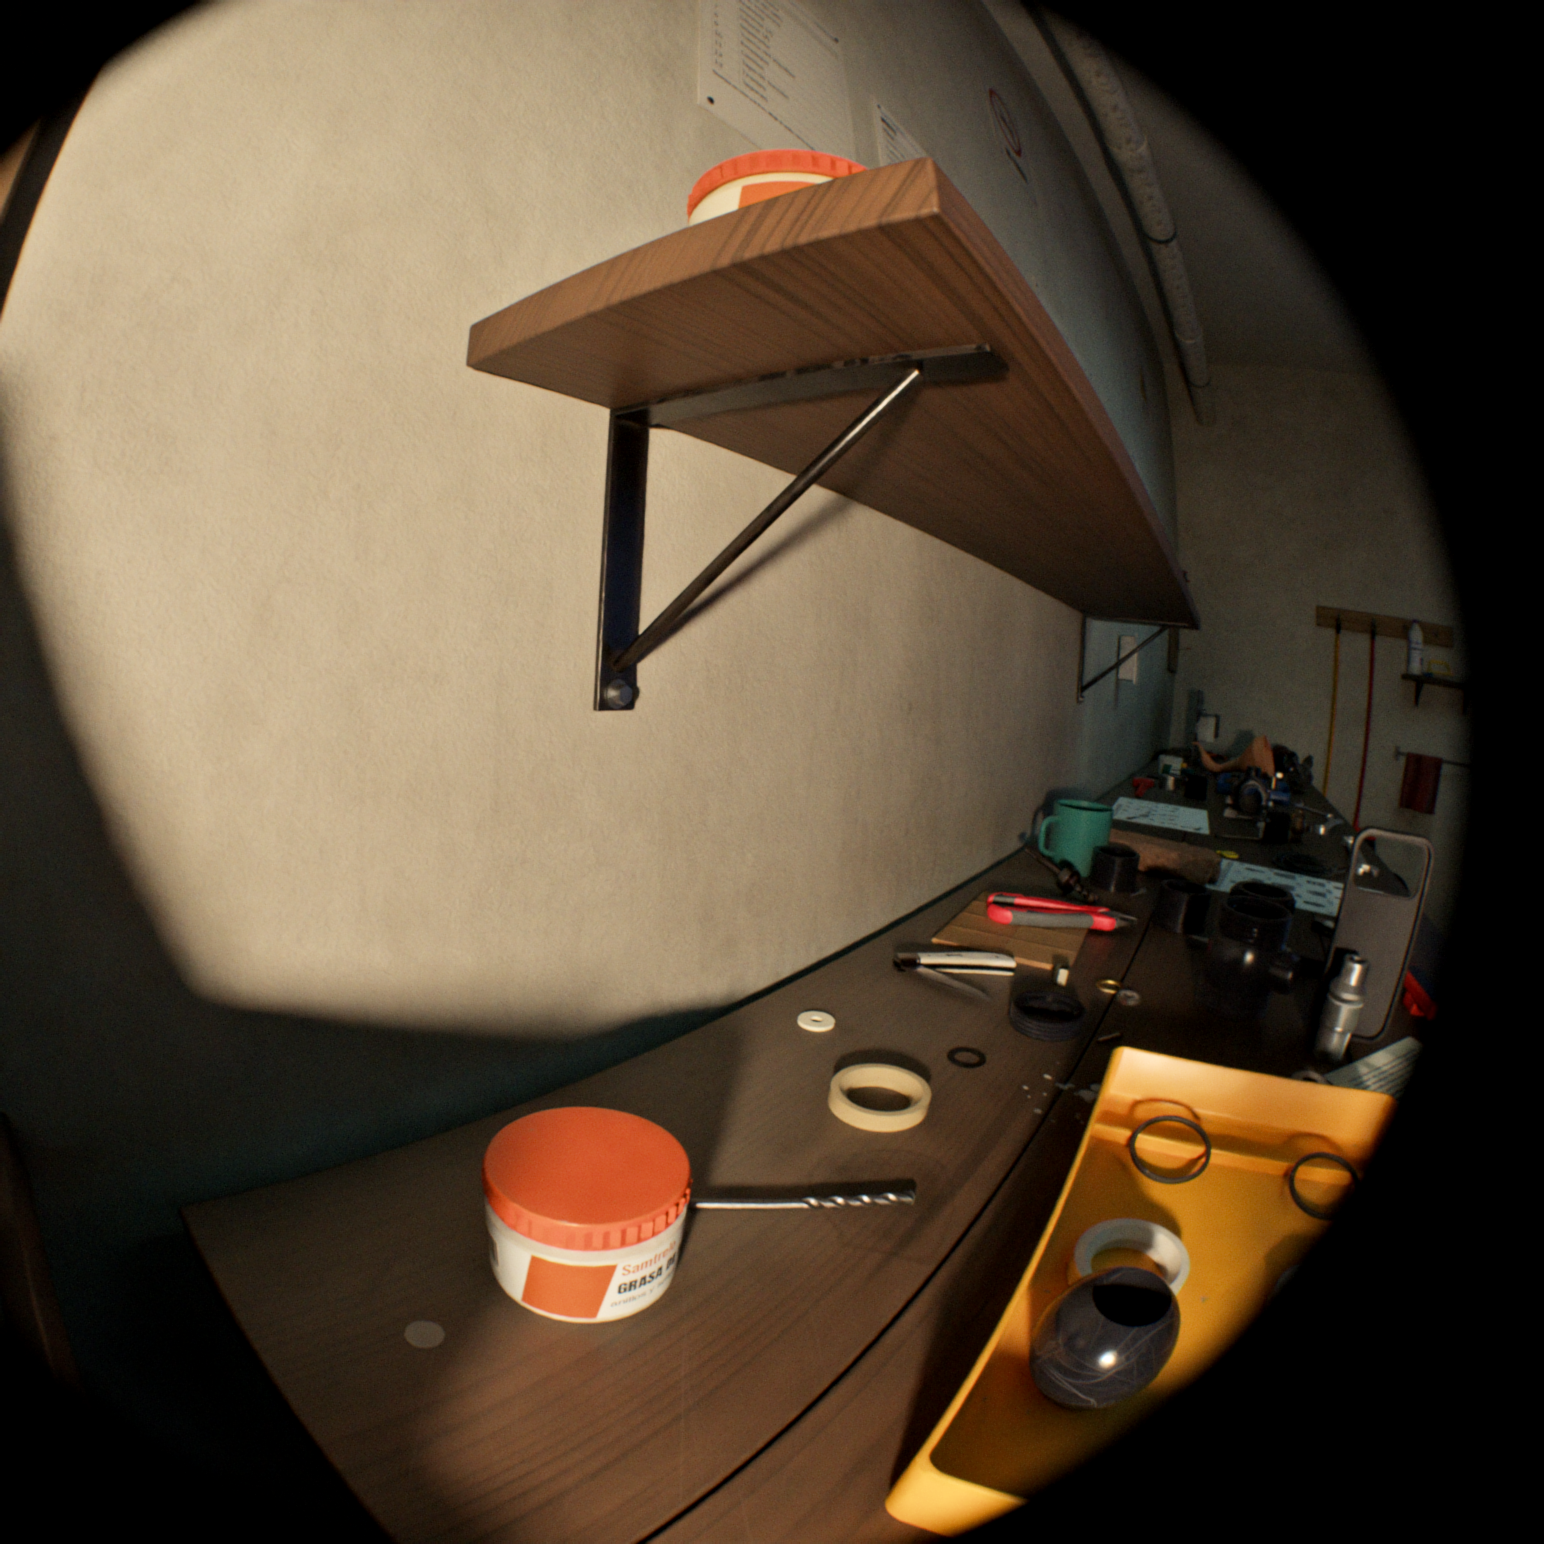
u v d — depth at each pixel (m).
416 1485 0.128
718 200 0.257
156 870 0.245
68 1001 0.219
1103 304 1.393
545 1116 0.261
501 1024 0.371
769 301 0.222
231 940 0.269
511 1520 0.120
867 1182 0.292
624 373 0.308
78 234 0.175
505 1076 0.376
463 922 0.348
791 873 0.539
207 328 0.225
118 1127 0.232
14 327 0.170
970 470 0.400
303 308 0.250
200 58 0.177
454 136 0.273
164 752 0.243
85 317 0.189
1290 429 2.171
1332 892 0.652
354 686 0.296
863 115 0.525
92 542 0.212
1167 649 2.429
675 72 0.359
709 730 0.453
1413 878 1.845
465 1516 0.119
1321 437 2.052
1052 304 0.989
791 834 0.532
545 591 0.357
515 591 0.345
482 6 0.257
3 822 0.200
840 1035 0.440
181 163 0.193
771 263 0.195
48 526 0.199
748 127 0.410
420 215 0.274
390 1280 0.220
